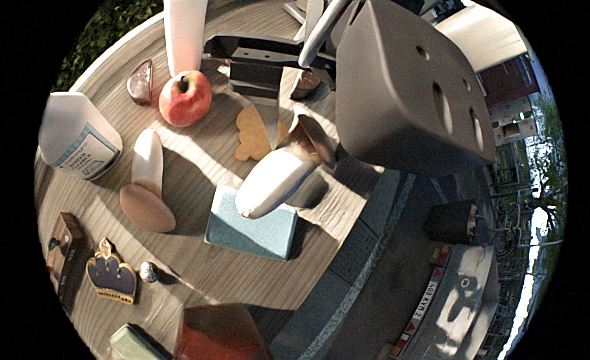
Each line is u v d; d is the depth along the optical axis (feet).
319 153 0.535
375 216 4.770
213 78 0.826
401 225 5.166
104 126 0.431
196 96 0.615
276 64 0.317
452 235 4.689
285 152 0.563
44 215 0.313
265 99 0.359
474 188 8.509
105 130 0.437
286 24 1.051
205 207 0.757
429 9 2.077
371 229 4.671
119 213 0.586
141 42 0.602
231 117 0.846
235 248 0.712
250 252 0.734
